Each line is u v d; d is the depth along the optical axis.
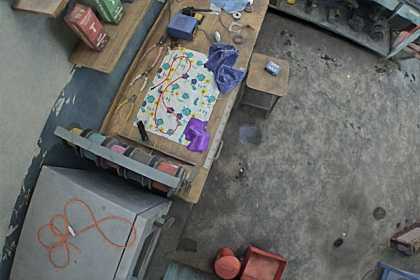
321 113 2.003
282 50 2.148
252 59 1.555
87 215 0.677
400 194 1.814
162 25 1.285
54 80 0.691
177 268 1.586
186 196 1.071
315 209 1.819
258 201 1.847
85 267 0.639
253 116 2.004
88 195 0.691
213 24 1.280
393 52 1.865
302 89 2.055
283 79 1.520
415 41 2.141
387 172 1.866
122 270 0.641
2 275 0.624
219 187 1.878
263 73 1.530
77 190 0.695
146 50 1.248
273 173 1.895
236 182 1.885
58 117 0.778
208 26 1.277
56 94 0.726
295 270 1.708
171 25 1.174
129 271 0.663
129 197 0.874
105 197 0.707
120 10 0.714
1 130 0.531
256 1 1.320
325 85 2.063
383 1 1.411
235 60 1.196
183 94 1.184
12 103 0.545
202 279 1.536
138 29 1.119
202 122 1.148
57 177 0.704
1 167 0.562
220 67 1.157
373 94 2.042
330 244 1.746
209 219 1.823
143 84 1.202
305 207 1.825
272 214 1.821
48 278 0.626
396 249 1.697
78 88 0.840
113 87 1.112
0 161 0.553
